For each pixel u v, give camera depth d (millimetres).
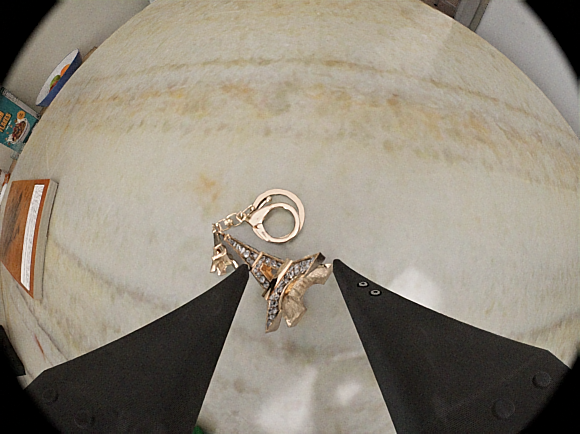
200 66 176
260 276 110
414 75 151
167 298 132
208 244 137
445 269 119
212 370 52
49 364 127
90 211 155
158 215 146
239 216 133
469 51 156
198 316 62
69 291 142
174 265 137
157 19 224
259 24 183
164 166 154
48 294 144
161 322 56
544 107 133
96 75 211
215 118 158
